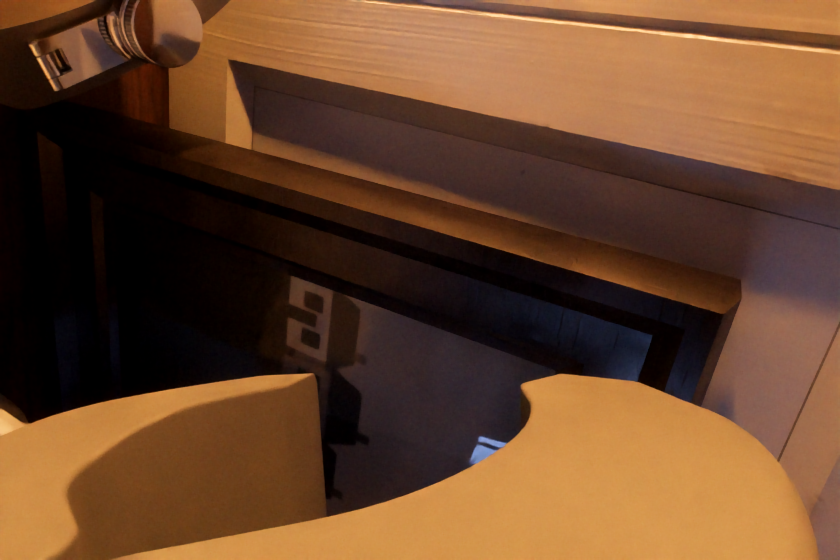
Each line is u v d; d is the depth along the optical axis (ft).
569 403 0.236
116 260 0.874
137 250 0.875
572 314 0.547
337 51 0.748
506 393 0.646
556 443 0.183
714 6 0.491
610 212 0.607
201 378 0.884
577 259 0.521
